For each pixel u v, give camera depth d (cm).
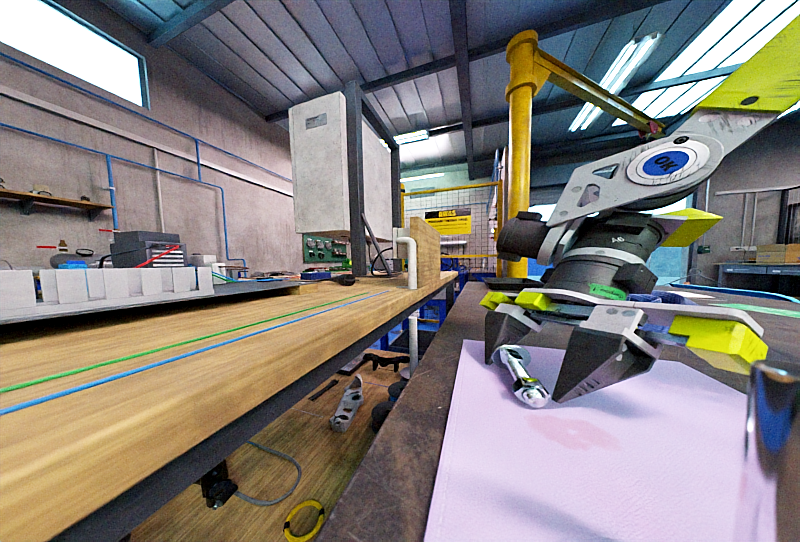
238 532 42.7
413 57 211.5
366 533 7.5
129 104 177.3
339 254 439.5
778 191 324.6
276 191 306.3
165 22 176.9
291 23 180.5
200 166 222.7
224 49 201.7
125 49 177.3
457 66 194.8
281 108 278.9
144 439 7.1
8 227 132.0
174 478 9.3
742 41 201.6
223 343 13.1
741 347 9.9
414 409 13.8
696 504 8.1
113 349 12.6
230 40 193.7
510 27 185.3
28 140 137.7
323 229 77.1
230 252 250.1
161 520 44.9
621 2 164.9
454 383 16.8
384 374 102.8
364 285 47.7
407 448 10.9
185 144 211.2
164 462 7.6
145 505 8.5
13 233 133.4
